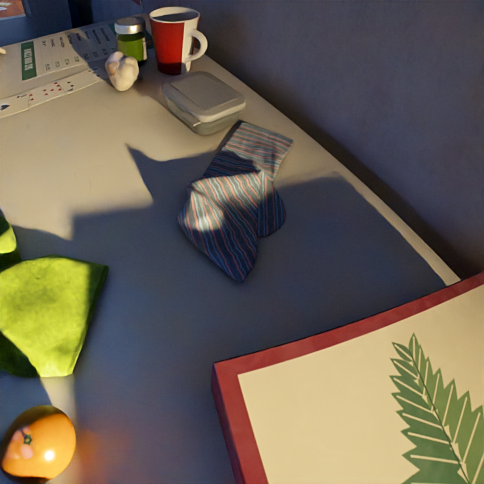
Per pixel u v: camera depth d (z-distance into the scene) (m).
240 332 0.289
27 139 0.415
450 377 0.222
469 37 0.279
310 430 0.193
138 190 0.377
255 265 0.334
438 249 0.417
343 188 0.423
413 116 0.376
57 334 0.248
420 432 0.195
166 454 0.219
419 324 0.249
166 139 0.441
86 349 0.258
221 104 0.438
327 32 0.428
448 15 0.287
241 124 0.478
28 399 0.223
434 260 0.368
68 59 0.577
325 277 0.335
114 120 0.457
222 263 0.317
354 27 0.389
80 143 0.419
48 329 0.245
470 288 0.278
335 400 0.207
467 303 0.267
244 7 0.541
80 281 0.284
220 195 0.375
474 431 0.197
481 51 0.276
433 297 0.267
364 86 0.419
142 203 0.366
